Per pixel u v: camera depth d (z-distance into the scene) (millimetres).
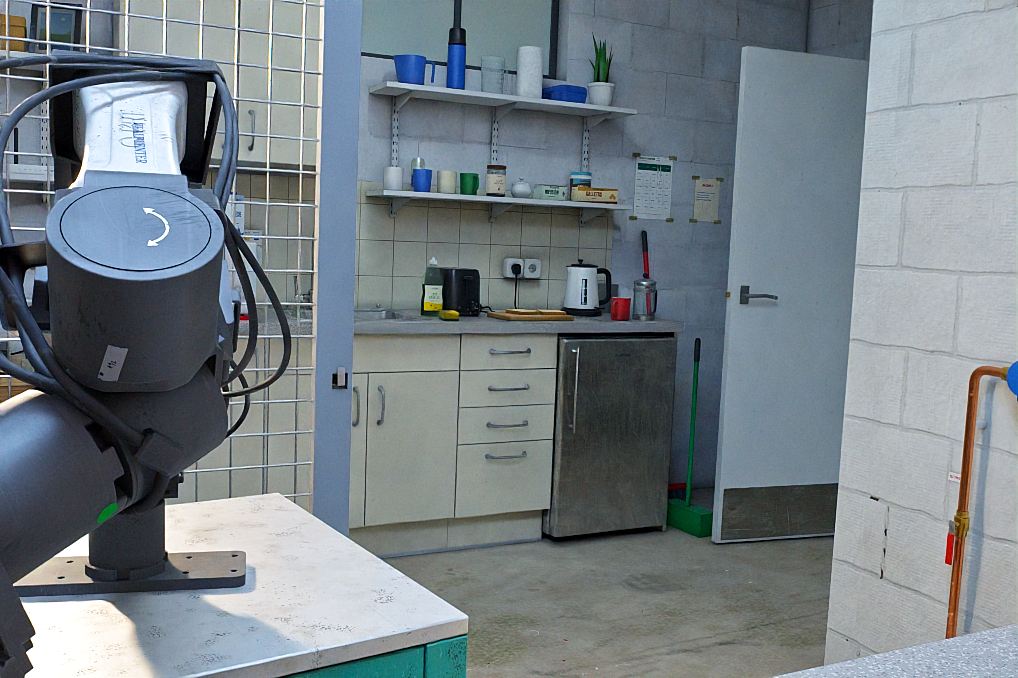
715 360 4894
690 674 2773
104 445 354
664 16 4551
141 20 3269
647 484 4046
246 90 3445
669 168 4651
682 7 4590
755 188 3874
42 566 824
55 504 326
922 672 734
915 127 2376
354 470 3516
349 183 1486
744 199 3864
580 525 3921
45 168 3288
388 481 3578
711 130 4737
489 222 4261
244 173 3786
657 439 4044
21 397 343
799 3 4895
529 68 4090
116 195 334
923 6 2350
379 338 3505
